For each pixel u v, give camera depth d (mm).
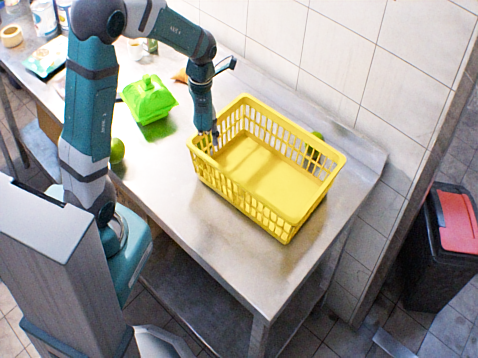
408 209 1419
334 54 1332
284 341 1689
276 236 1199
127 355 954
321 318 2014
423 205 1884
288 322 1740
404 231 1478
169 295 1775
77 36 680
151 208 1245
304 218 1186
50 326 875
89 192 803
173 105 1445
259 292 1108
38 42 1735
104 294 793
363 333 1978
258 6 1447
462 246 1685
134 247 944
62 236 657
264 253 1181
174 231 1204
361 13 1194
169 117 1487
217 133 1152
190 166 1355
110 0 659
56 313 797
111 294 825
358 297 1847
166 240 1938
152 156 1370
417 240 2000
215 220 1236
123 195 1895
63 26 1776
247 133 1442
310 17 1324
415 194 1368
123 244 944
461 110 1116
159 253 1894
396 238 1521
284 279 1136
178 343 1647
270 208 1110
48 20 1724
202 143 1284
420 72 1154
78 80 709
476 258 1690
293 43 1424
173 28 839
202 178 1305
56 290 713
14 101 2802
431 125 1210
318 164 1304
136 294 2020
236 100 1357
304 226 1246
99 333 811
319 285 1854
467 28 998
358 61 1283
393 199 1449
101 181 820
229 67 1081
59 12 1736
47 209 686
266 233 1222
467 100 1109
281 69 1521
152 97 1402
